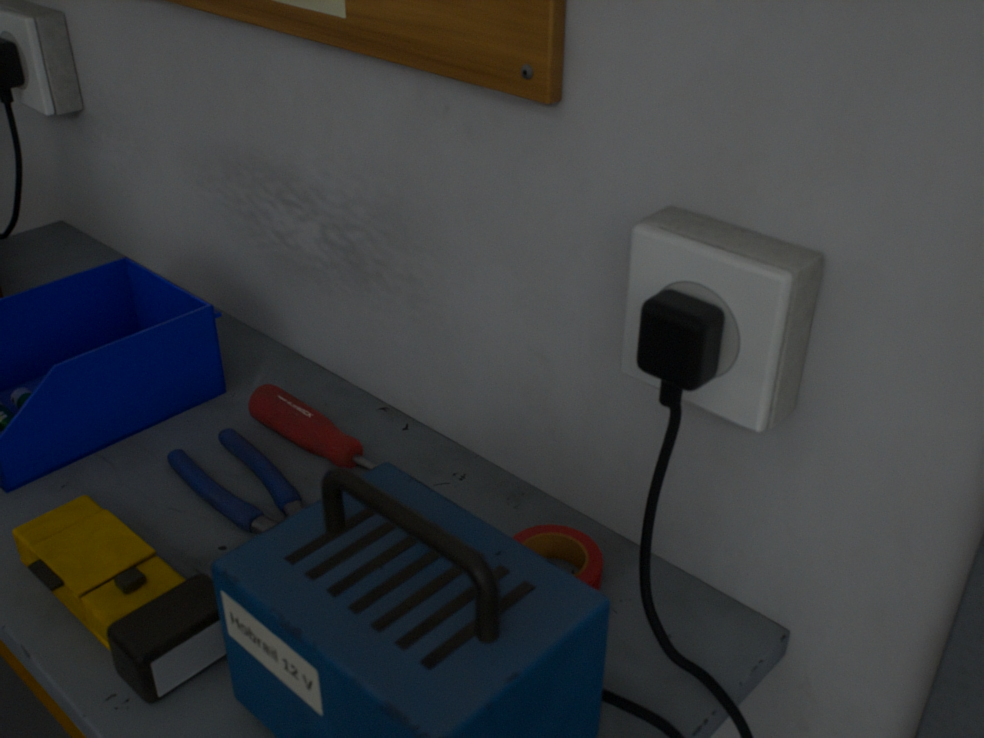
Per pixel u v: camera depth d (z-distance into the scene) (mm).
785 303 450
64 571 560
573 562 606
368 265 709
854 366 474
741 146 471
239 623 462
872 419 478
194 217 855
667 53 479
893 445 475
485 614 412
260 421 722
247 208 791
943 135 406
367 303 728
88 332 795
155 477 678
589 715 472
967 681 480
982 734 486
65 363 659
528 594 445
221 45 731
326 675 418
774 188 467
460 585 450
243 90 733
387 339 728
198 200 839
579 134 534
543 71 519
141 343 697
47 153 1013
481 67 548
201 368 743
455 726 385
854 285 458
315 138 696
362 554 467
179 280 919
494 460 694
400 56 589
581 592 447
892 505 488
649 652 549
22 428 653
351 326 753
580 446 628
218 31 727
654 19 477
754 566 565
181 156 831
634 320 510
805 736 589
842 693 556
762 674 553
